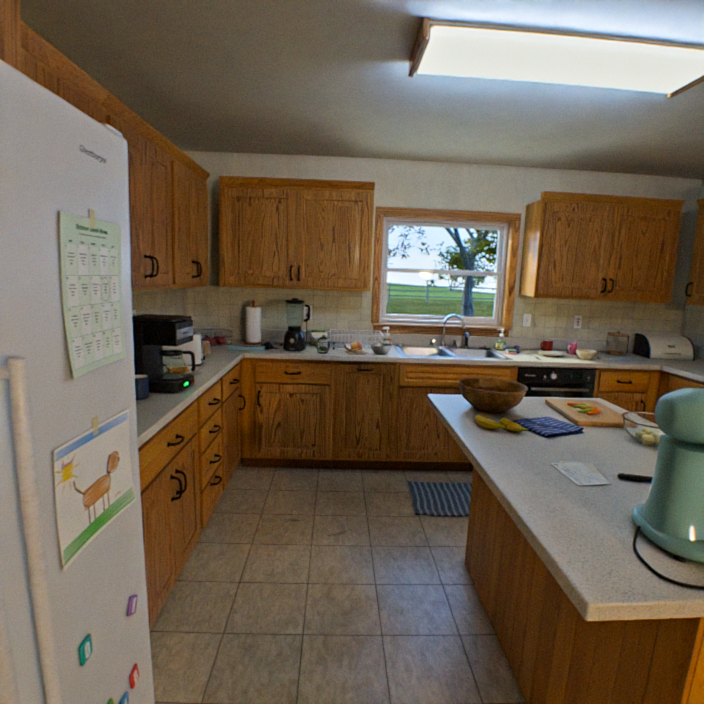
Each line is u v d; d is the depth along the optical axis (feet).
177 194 8.787
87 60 6.754
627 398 11.293
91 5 5.295
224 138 10.709
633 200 11.467
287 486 10.580
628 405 11.334
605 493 4.023
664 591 2.699
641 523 3.346
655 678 3.107
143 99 8.333
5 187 1.986
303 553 8.006
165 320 6.695
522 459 4.773
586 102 7.720
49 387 2.370
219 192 12.120
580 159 11.255
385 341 12.494
